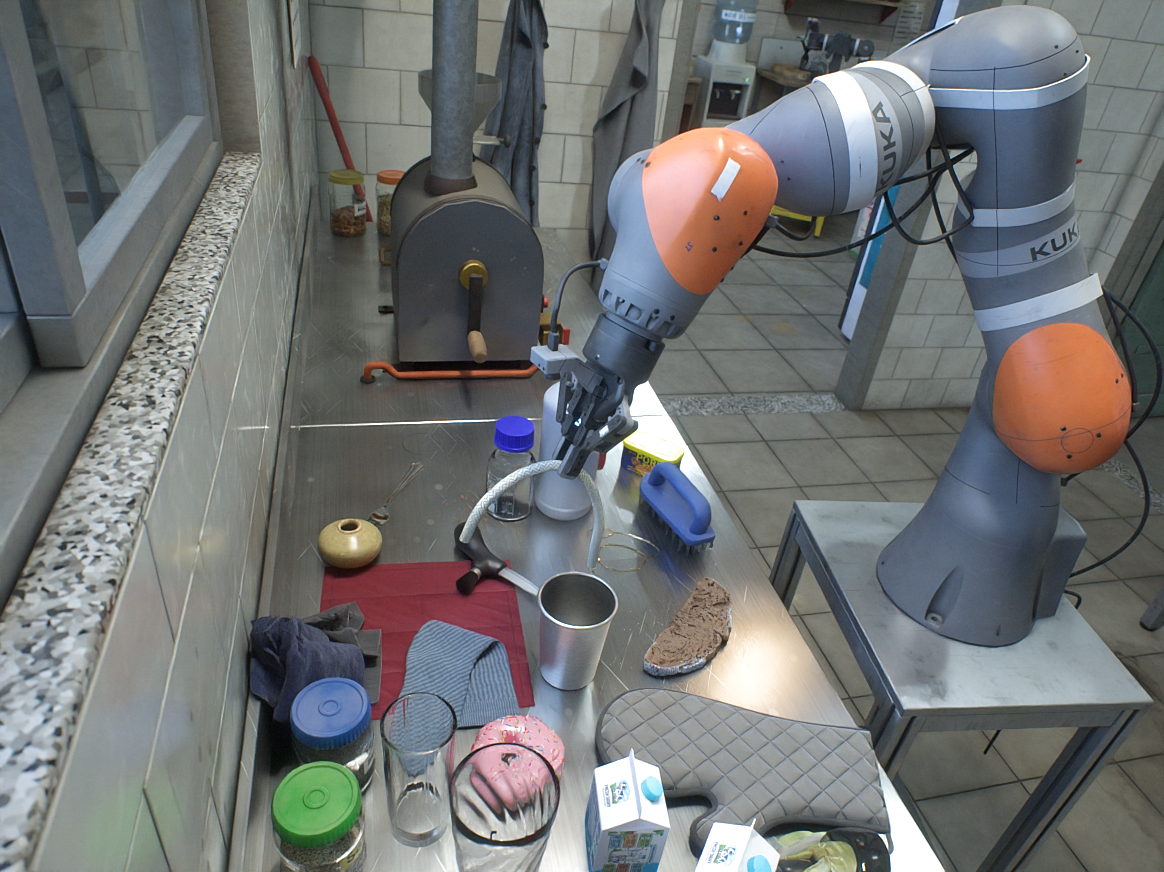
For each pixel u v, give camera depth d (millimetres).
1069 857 1755
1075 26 2667
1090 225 3151
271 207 1107
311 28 2153
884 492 2902
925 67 873
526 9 2121
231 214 820
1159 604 2377
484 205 1307
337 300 1682
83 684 337
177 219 747
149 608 438
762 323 4076
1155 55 2799
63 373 499
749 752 822
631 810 677
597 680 914
